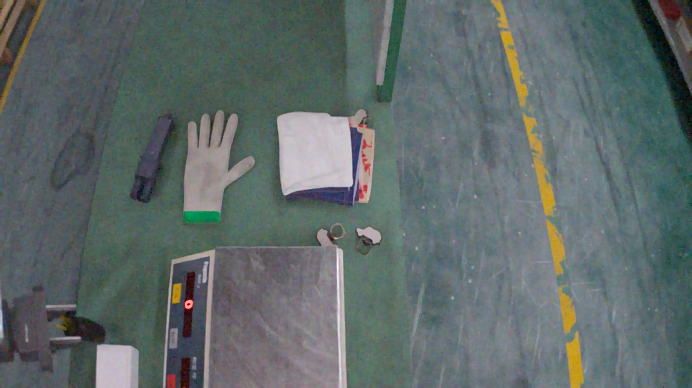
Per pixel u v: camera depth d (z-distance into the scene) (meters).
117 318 0.751
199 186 0.852
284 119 0.925
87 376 0.696
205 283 0.715
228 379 0.627
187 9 1.091
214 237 0.835
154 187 0.871
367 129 0.942
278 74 1.006
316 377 0.639
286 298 0.687
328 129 0.917
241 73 1.003
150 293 0.778
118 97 0.963
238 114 0.955
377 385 0.741
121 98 0.962
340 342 0.665
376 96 0.993
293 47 1.042
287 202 0.875
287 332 0.665
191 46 1.034
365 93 0.995
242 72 1.004
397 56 0.876
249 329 0.662
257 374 0.634
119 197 0.856
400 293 0.812
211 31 1.057
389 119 0.970
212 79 0.993
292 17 1.086
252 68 1.010
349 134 0.921
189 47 1.033
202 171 0.867
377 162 0.923
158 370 0.720
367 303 0.802
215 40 1.044
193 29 1.059
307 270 0.708
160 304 0.772
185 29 1.059
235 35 1.053
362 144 0.931
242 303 0.678
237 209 0.862
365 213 0.875
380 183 0.904
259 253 0.714
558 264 1.772
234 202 0.868
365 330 0.781
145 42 1.039
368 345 0.770
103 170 0.879
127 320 0.752
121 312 0.757
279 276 0.701
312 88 0.993
